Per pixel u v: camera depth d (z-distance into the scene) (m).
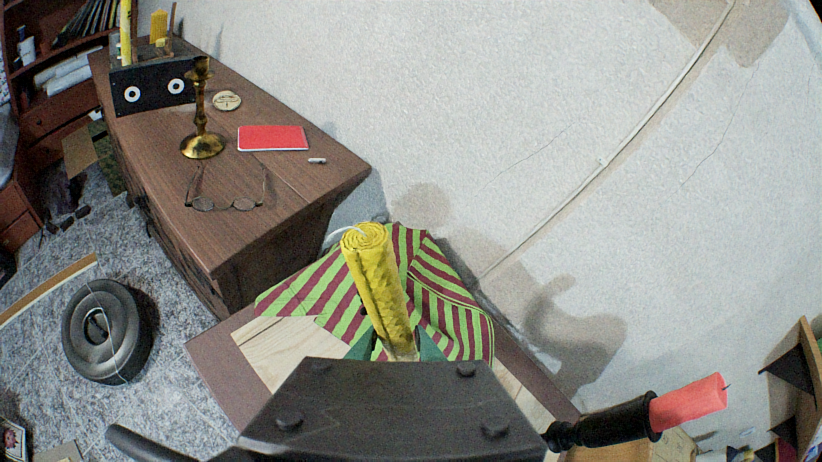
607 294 0.375
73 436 0.291
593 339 0.434
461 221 0.511
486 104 0.369
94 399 0.438
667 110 0.209
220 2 0.469
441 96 0.397
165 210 0.286
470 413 0.054
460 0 0.292
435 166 0.475
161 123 0.362
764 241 0.159
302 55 0.470
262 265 0.521
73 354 0.411
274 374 0.265
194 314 0.836
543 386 0.395
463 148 0.429
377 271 0.134
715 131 0.169
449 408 0.056
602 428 0.154
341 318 0.340
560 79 0.294
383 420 0.052
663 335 0.339
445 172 0.471
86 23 0.473
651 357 0.373
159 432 0.524
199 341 0.248
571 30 0.246
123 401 0.509
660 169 0.243
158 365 0.660
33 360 0.310
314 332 0.317
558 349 0.495
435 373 0.076
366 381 0.070
